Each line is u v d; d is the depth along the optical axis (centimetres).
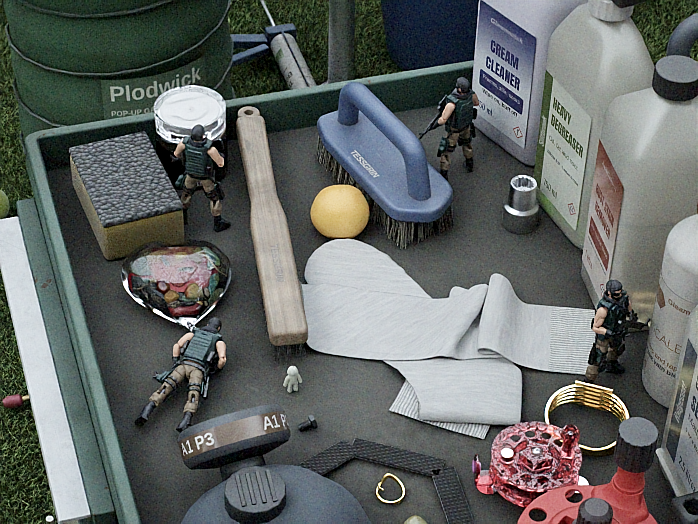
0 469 243.5
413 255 143.6
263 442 117.5
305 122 156.4
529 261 143.3
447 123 148.0
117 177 143.7
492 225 146.7
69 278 135.2
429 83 157.7
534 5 142.2
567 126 139.4
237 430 116.8
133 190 142.5
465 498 123.2
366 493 124.1
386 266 142.1
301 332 131.0
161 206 141.0
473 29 298.0
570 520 115.1
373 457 125.9
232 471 118.8
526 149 151.3
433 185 144.3
